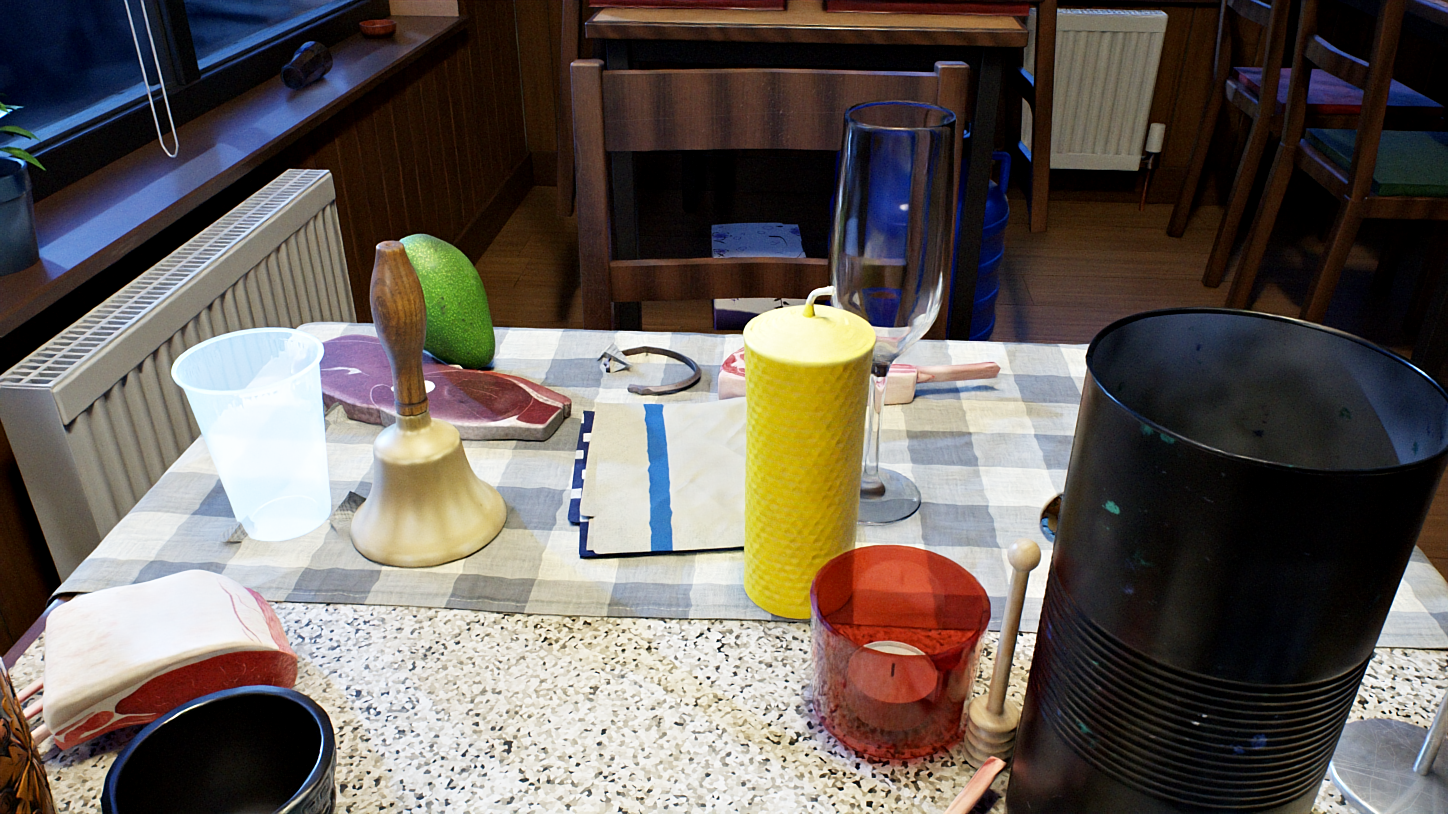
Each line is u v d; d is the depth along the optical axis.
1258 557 0.296
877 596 0.543
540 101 3.307
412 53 2.317
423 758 0.453
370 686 0.489
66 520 1.189
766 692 0.487
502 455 0.656
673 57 1.927
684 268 1.136
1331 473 0.279
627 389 0.720
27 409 1.120
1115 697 0.341
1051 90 1.980
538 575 0.557
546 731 0.466
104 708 0.444
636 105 1.067
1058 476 0.639
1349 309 2.637
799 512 0.496
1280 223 3.156
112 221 1.409
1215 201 3.281
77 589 0.543
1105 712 0.346
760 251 2.545
